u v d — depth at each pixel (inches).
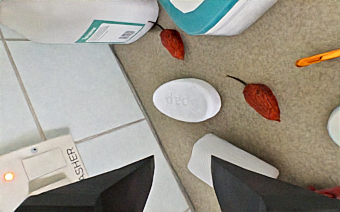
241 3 7.09
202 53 11.14
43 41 10.01
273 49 9.06
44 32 9.19
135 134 13.50
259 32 9.27
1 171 8.45
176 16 7.71
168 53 12.49
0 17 8.12
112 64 14.86
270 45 9.10
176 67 12.33
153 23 12.45
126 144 12.80
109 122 12.75
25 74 10.98
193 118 10.94
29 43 11.84
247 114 10.29
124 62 14.98
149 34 13.10
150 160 5.38
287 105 9.15
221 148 9.73
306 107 8.73
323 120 8.46
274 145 9.79
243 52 9.85
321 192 8.25
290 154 9.45
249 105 9.59
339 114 7.48
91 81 13.22
